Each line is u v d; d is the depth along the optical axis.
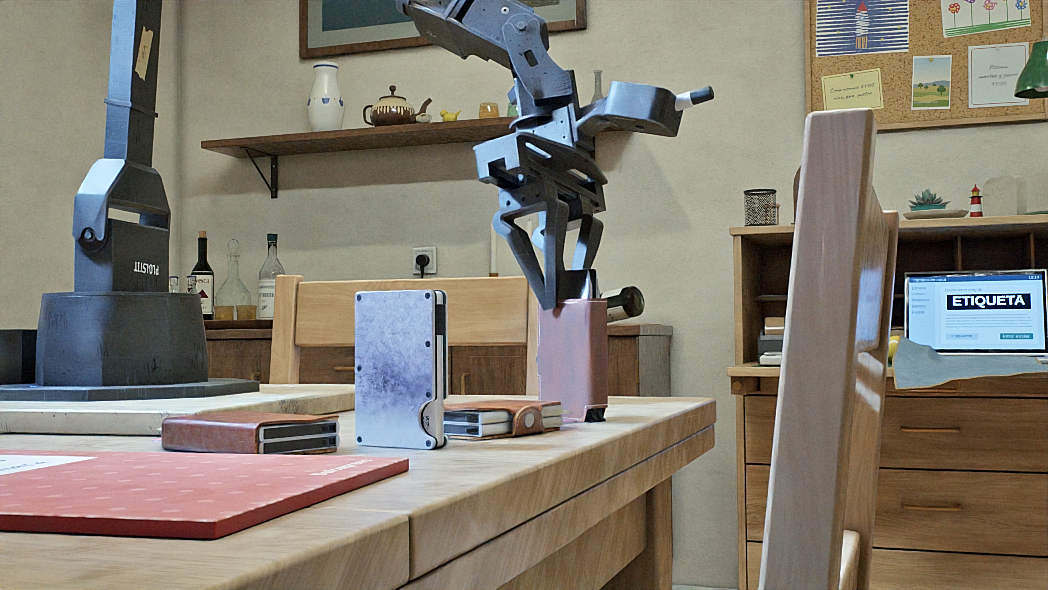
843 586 0.603
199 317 0.873
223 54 3.687
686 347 3.131
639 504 0.923
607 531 0.817
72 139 3.244
